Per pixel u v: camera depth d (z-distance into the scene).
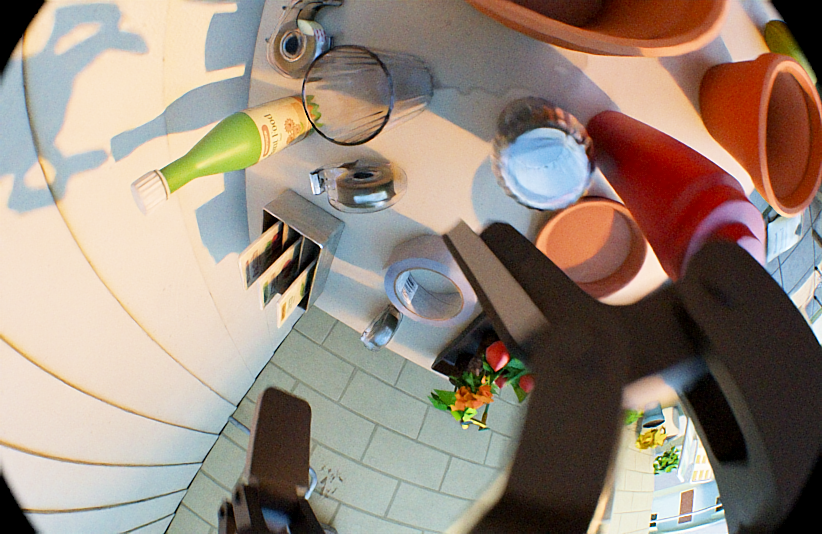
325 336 1.213
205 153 0.149
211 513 0.525
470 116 0.201
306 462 0.074
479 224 0.270
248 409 0.870
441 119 0.212
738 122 0.050
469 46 0.158
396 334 0.471
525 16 0.056
